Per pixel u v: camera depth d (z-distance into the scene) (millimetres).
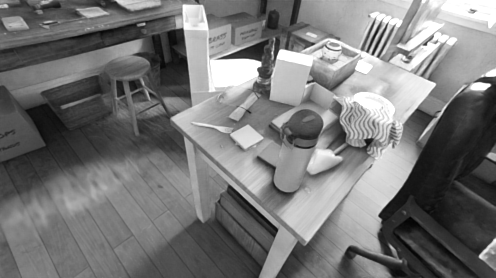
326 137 878
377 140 818
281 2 2959
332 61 1109
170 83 2324
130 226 1369
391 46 1407
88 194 1473
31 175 1523
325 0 2587
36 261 1211
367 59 1338
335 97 1025
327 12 2633
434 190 774
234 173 730
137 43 2246
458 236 972
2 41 1117
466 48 2008
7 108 1475
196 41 1349
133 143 1779
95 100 1790
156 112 2030
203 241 1355
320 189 722
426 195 797
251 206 1153
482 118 630
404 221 928
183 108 2098
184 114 885
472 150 926
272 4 3060
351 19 2498
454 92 2200
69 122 1751
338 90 1096
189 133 823
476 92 635
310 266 1322
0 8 1321
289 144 558
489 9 1898
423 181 779
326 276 1295
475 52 1984
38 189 1464
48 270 1189
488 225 1015
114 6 1525
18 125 1507
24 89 1830
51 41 1266
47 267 1197
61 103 1889
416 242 916
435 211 1046
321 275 1296
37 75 1845
